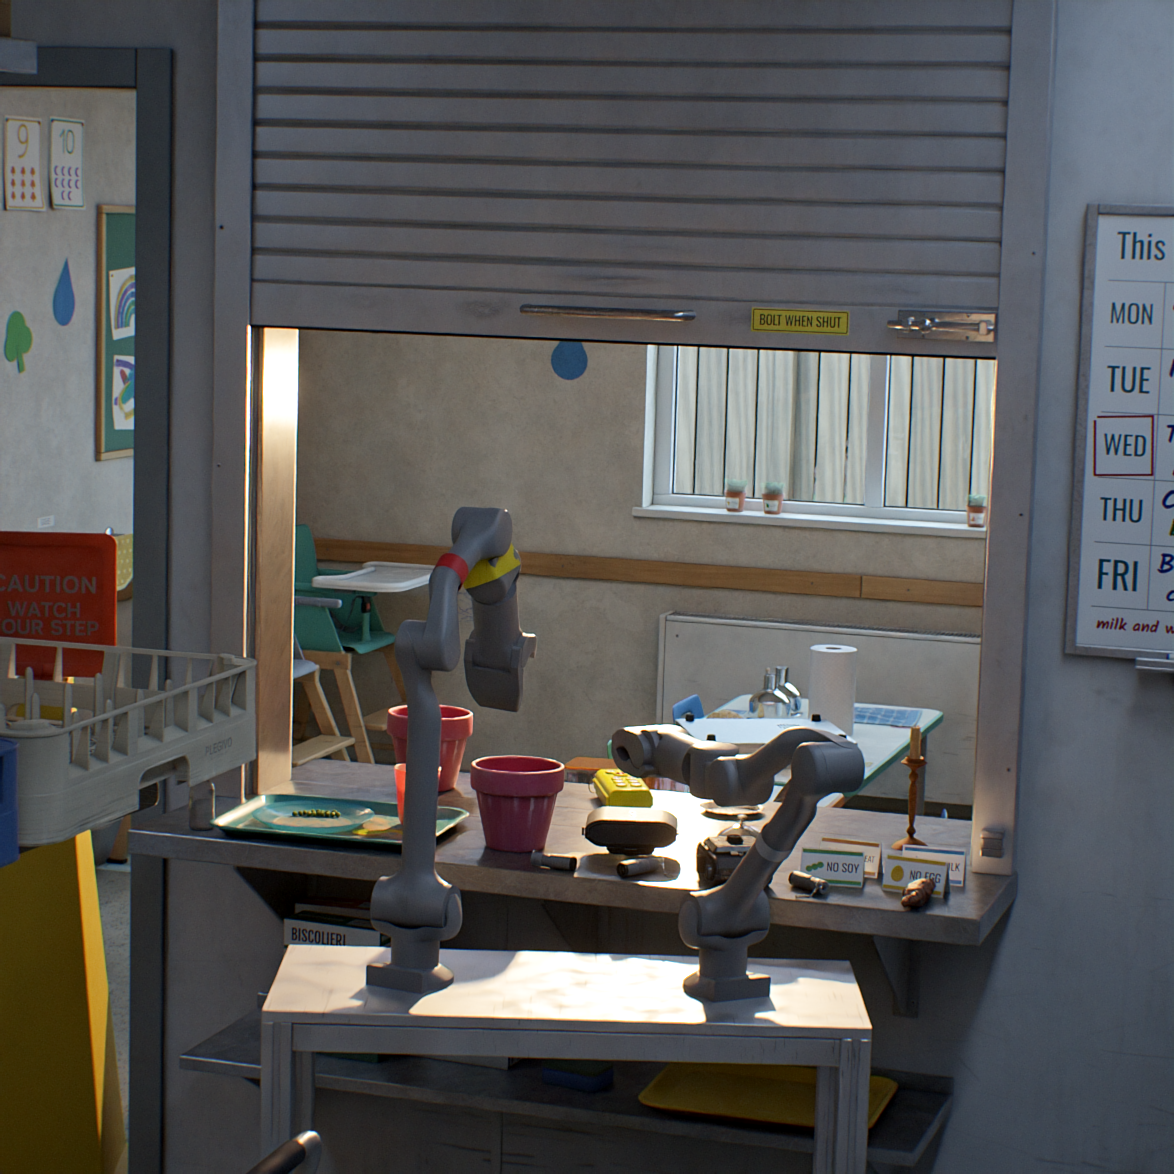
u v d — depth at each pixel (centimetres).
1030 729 418.1
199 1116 469.8
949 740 831.3
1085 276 406.2
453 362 880.0
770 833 360.9
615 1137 446.6
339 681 842.3
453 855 420.1
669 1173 444.4
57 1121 488.8
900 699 834.5
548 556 875.8
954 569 837.6
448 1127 455.6
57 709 486.5
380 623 877.1
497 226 432.5
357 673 902.5
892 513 852.3
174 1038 469.6
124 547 777.3
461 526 387.0
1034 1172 425.7
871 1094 424.7
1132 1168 420.9
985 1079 426.4
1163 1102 418.2
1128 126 403.6
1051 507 413.3
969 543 835.2
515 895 412.4
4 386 728.9
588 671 877.7
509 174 430.5
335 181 439.6
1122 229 404.3
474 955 391.5
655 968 387.5
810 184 415.9
